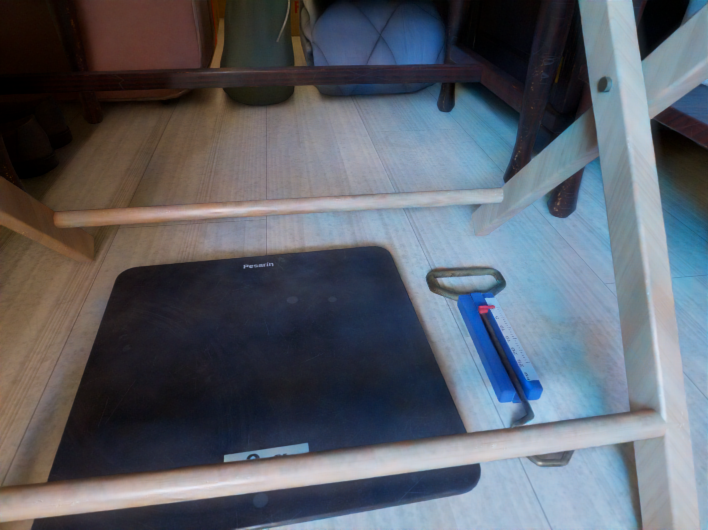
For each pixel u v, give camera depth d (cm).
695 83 28.5
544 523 32.5
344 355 41.6
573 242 61.3
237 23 92.9
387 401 37.7
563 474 35.5
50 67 91.1
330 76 76.1
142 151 81.7
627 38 30.6
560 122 76.5
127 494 24.4
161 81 72.8
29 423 38.0
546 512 33.1
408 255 58.2
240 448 34.1
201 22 92.5
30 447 36.3
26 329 46.5
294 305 46.7
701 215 67.9
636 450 31.1
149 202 67.4
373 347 42.4
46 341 45.3
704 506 33.6
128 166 76.8
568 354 45.4
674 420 28.7
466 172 77.5
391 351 42.1
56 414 38.7
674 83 28.5
